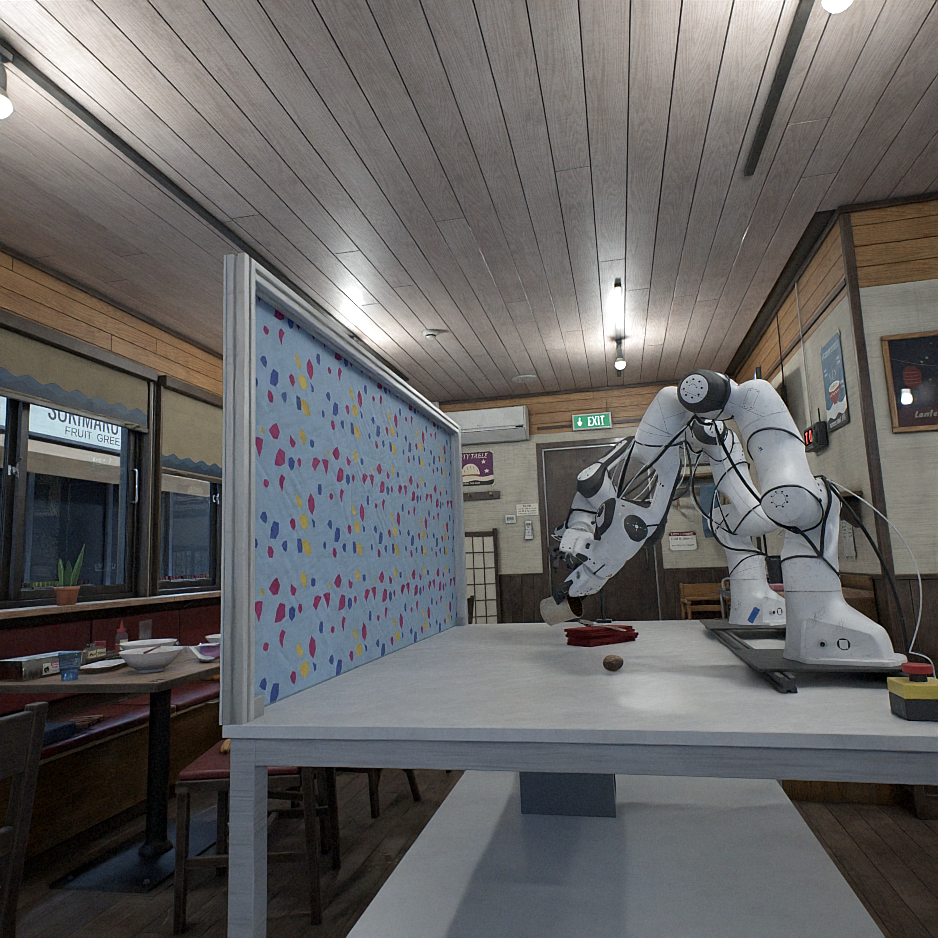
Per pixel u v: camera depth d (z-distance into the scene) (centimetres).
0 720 126.1
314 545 163.2
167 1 180.5
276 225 297.1
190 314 394.9
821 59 211.5
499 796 237.8
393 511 222.3
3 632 287.5
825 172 274.1
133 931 206.9
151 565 386.1
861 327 294.0
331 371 180.6
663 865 181.0
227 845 267.1
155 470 394.9
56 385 327.5
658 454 173.2
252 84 211.4
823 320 337.5
